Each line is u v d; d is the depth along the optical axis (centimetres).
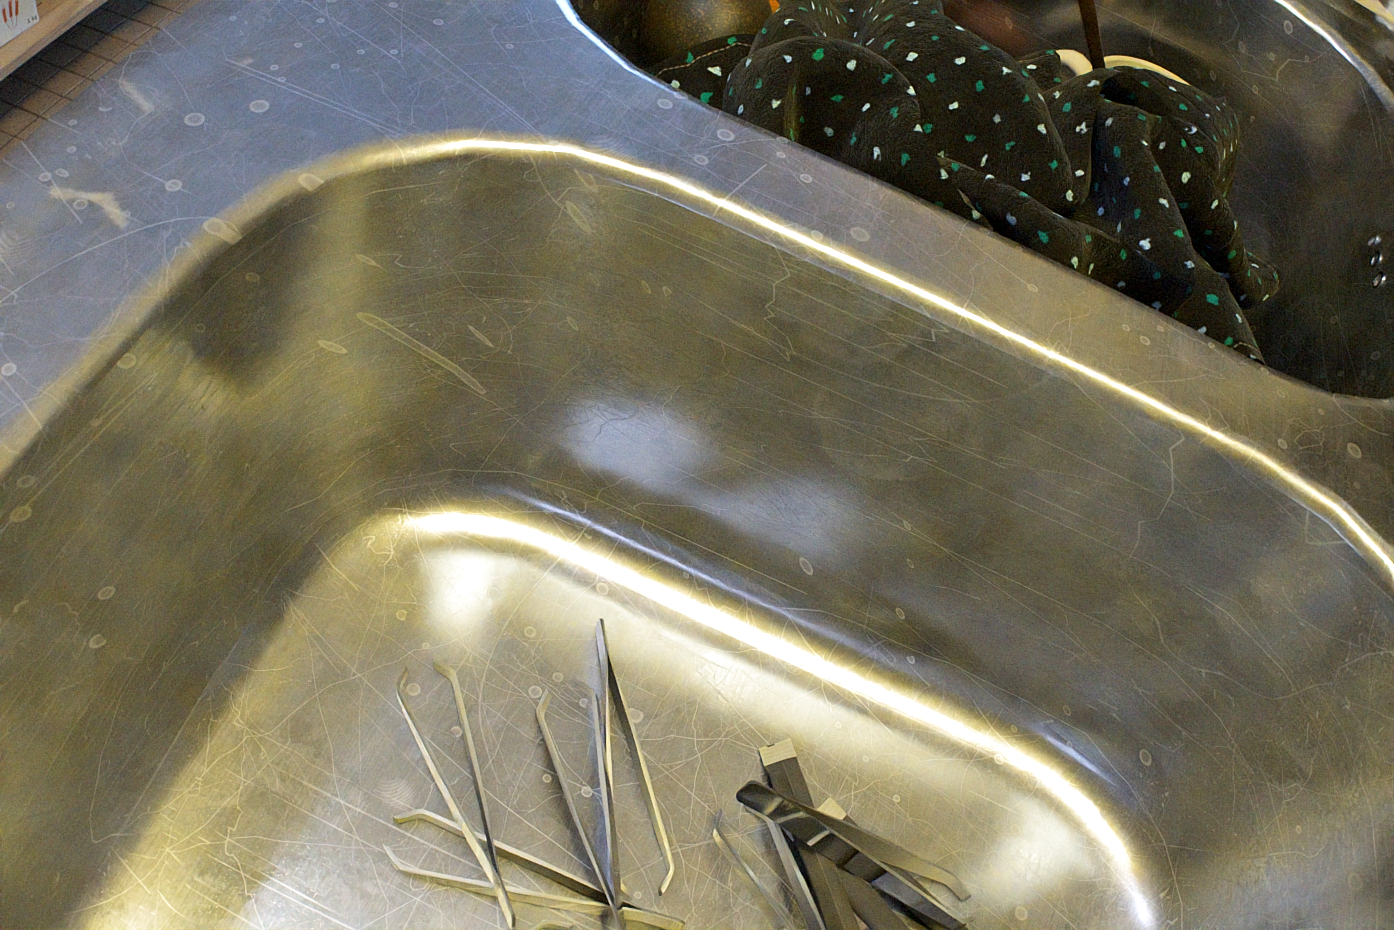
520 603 42.2
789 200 34.2
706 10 51.7
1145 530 35.6
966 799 41.3
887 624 42.5
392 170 32.3
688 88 51.9
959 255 34.5
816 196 34.6
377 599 41.0
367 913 34.5
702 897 37.3
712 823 38.9
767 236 33.6
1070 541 37.1
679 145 34.7
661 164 33.9
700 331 36.8
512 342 38.9
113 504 28.4
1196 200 50.4
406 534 42.4
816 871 36.7
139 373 27.4
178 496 31.6
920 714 42.7
